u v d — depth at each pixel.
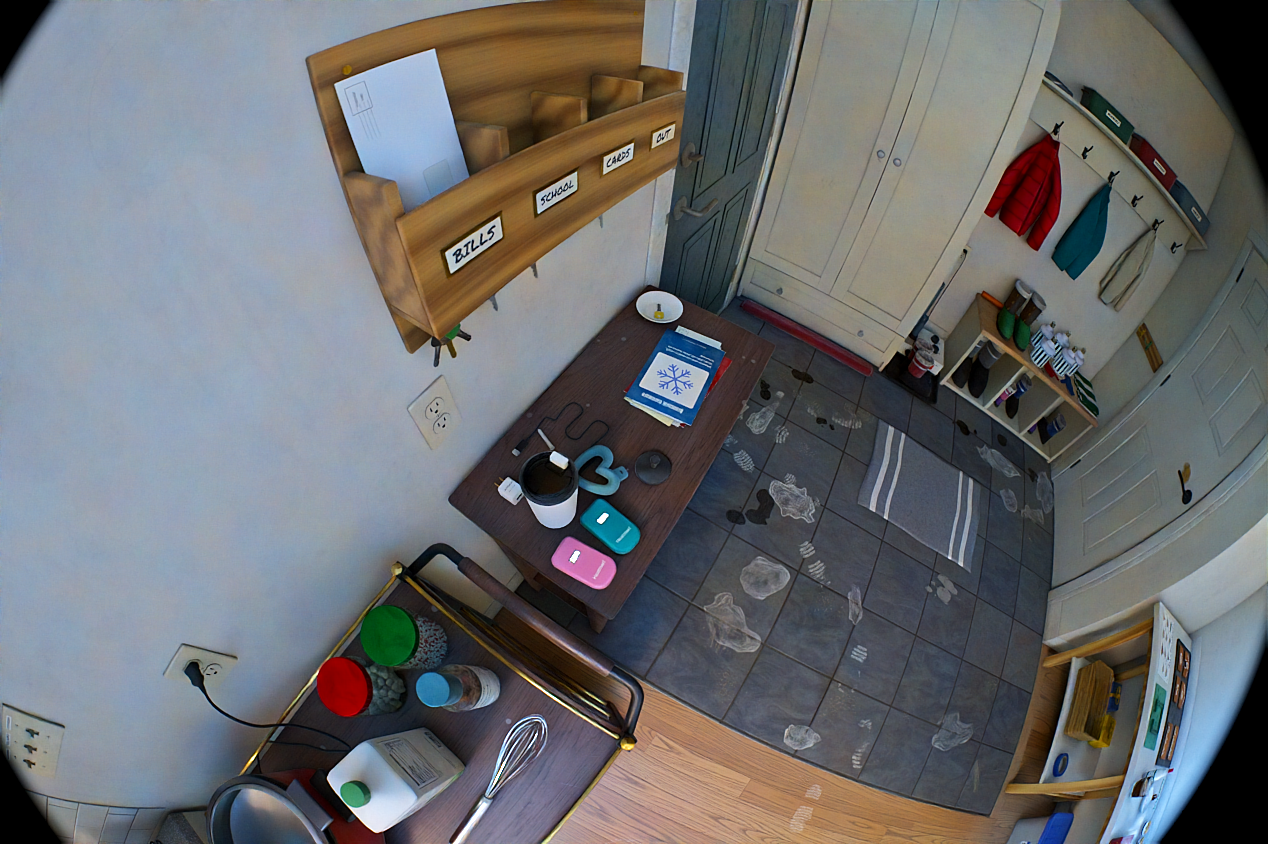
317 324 0.353
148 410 0.212
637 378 0.864
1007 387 1.681
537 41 0.359
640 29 0.471
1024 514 1.527
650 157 0.556
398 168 0.312
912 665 1.189
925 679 1.149
